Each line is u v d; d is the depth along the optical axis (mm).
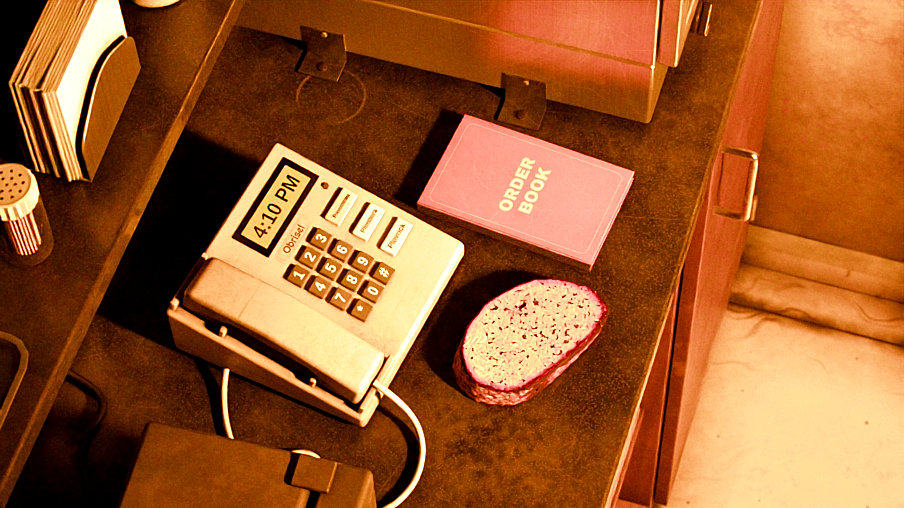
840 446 2817
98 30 1680
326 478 1643
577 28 1879
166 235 1927
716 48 2028
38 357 1627
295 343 1768
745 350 2903
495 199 1924
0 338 1618
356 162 1965
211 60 1797
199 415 1823
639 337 1854
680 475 2801
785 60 2589
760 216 2877
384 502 1773
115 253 1684
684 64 2018
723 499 2779
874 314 2928
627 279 1887
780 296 2949
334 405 1795
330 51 2024
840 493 2778
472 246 1911
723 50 2026
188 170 1966
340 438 1807
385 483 1782
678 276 1904
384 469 1790
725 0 2060
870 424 2834
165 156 1744
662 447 2551
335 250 1854
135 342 1865
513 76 1965
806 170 2759
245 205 1861
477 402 1823
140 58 1786
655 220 1921
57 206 1704
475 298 1881
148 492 1643
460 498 1773
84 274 1668
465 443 1801
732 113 2114
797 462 2806
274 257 1844
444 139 1977
